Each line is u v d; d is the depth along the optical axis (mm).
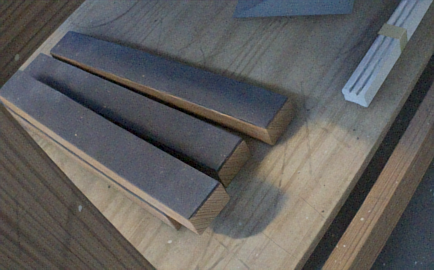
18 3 222
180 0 1050
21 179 228
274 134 760
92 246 274
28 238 240
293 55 862
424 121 734
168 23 1016
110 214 786
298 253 657
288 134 771
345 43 842
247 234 696
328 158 726
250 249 682
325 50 846
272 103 761
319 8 890
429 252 823
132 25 1050
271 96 769
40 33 236
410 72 767
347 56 824
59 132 806
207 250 700
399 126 983
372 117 742
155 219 756
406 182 715
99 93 894
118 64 924
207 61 917
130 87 914
